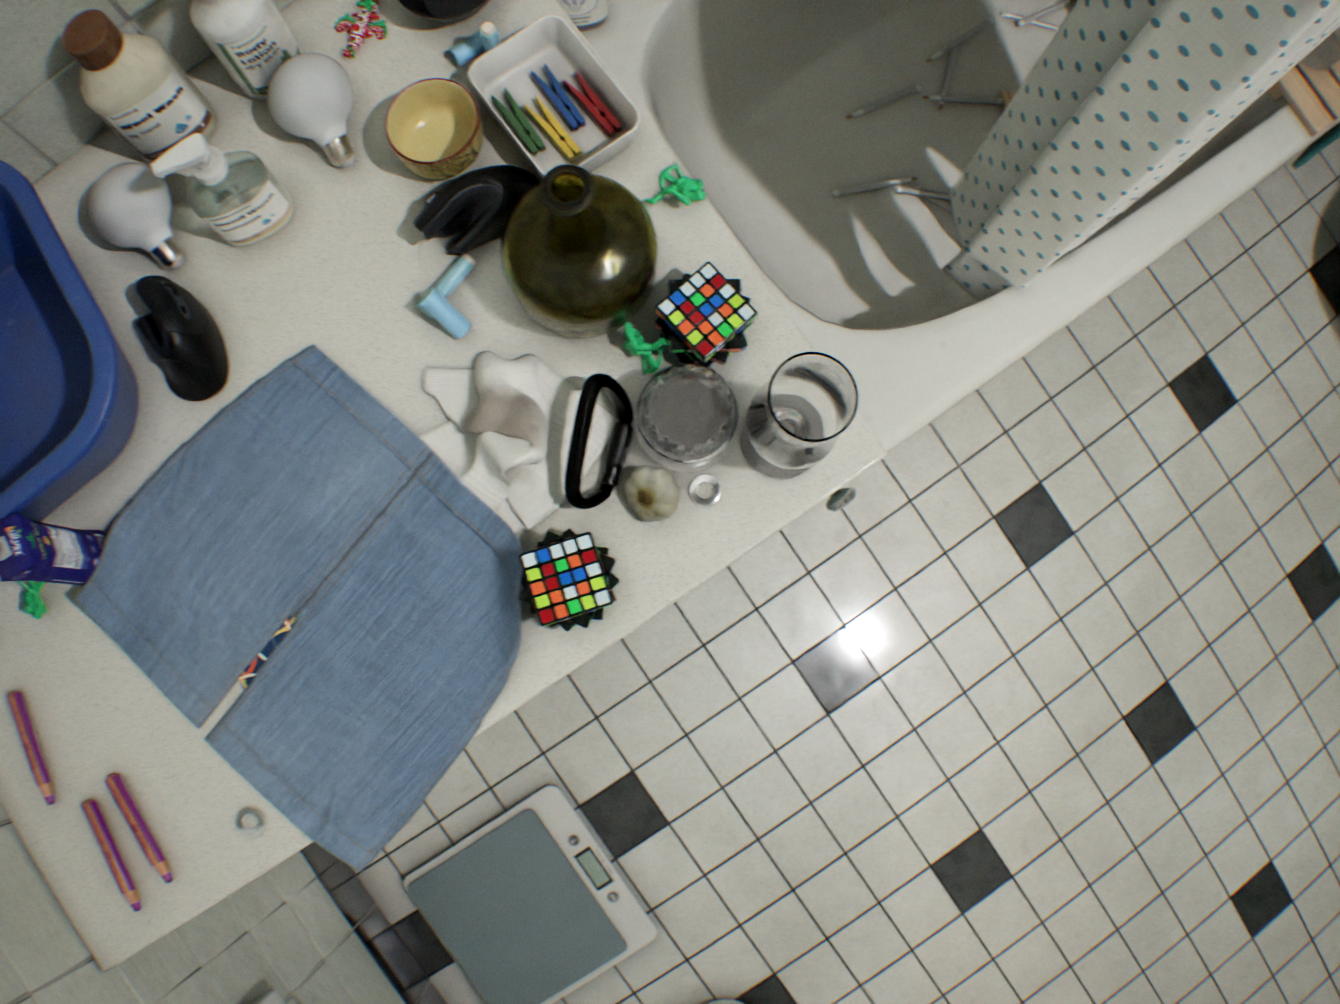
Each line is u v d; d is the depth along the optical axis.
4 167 0.837
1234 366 1.794
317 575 0.941
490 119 0.999
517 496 0.948
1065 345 1.796
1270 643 1.734
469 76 0.953
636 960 1.670
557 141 0.982
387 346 0.972
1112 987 1.662
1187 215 1.254
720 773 1.708
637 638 1.733
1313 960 1.661
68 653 0.936
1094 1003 1.658
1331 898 1.676
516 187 0.951
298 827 0.916
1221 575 1.748
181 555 0.943
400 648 0.934
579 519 0.954
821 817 1.700
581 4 1.207
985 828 1.697
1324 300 1.812
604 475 0.944
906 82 1.699
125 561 0.936
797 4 1.547
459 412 0.956
